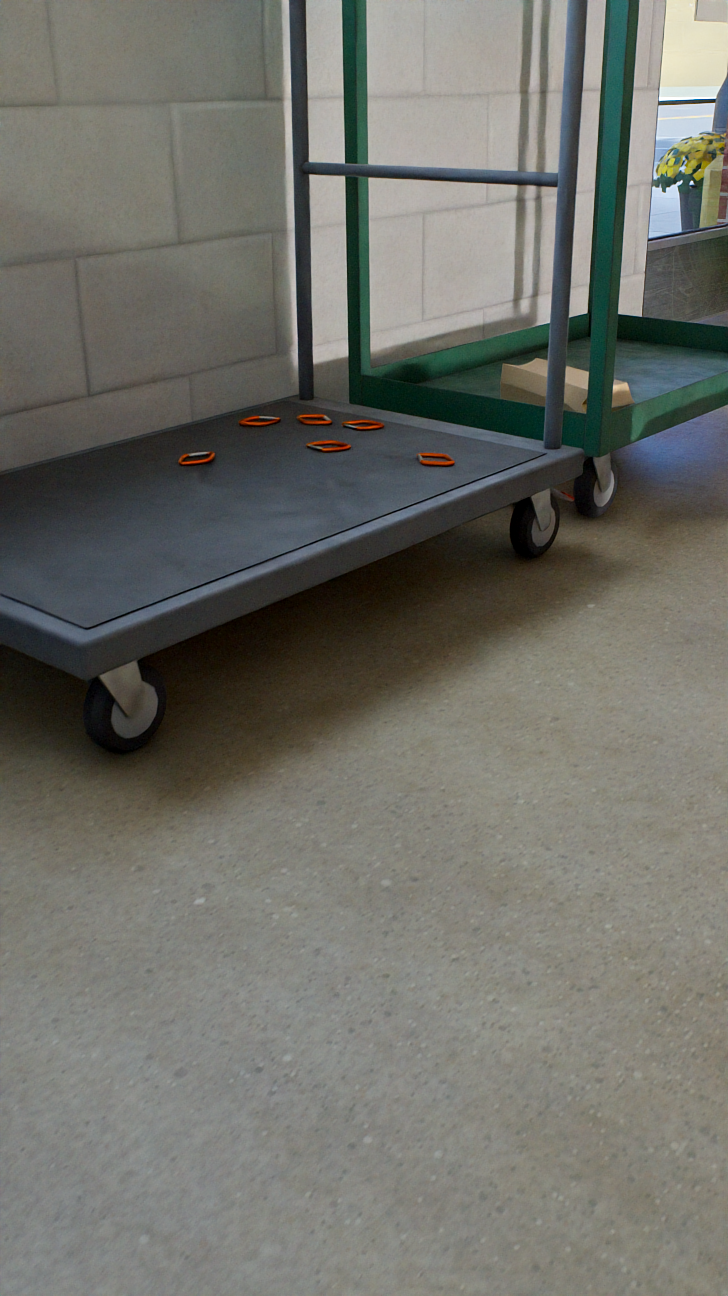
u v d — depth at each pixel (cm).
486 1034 92.9
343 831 118.1
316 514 152.1
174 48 186.9
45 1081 89.0
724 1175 80.8
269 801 123.2
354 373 214.5
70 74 175.0
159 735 135.8
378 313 237.0
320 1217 78.2
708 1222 77.5
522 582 175.7
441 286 248.9
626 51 165.6
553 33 254.8
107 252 187.7
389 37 219.9
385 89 222.6
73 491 161.6
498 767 128.8
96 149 181.3
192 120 192.7
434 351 252.8
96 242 185.4
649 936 103.3
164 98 188.0
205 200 198.8
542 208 268.5
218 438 184.7
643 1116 85.5
